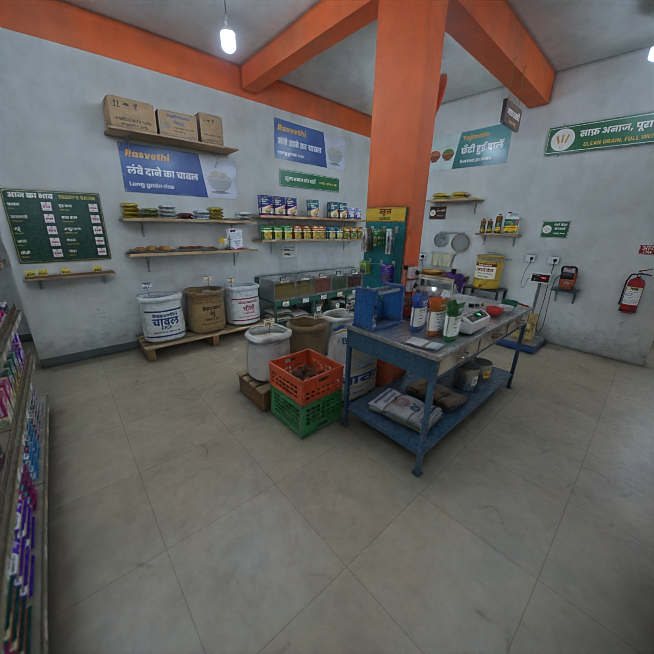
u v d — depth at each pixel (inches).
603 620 44.01
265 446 79.97
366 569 51.19
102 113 110.84
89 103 107.68
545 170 145.30
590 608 45.56
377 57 85.37
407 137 83.64
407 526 58.95
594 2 91.49
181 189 135.55
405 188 87.38
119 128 106.09
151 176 126.57
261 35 115.39
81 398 99.25
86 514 59.37
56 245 110.80
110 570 49.69
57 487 65.24
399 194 89.27
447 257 189.62
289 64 118.69
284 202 163.80
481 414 95.86
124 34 108.72
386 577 50.01
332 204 186.62
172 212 129.74
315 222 191.23
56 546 53.03
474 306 101.29
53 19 95.91
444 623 43.93
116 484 66.70
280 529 57.85
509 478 70.88
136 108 108.40
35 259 108.79
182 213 131.84
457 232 183.91
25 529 46.03
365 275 104.88
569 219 142.22
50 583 47.31
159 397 101.26
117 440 80.45
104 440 80.27
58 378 111.57
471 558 53.12
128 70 112.38
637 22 98.89
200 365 125.19
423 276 186.81
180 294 133.49
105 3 97.62
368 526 58.84
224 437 82.96
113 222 122.16
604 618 44.26
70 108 104.70
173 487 66.51
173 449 77.91
